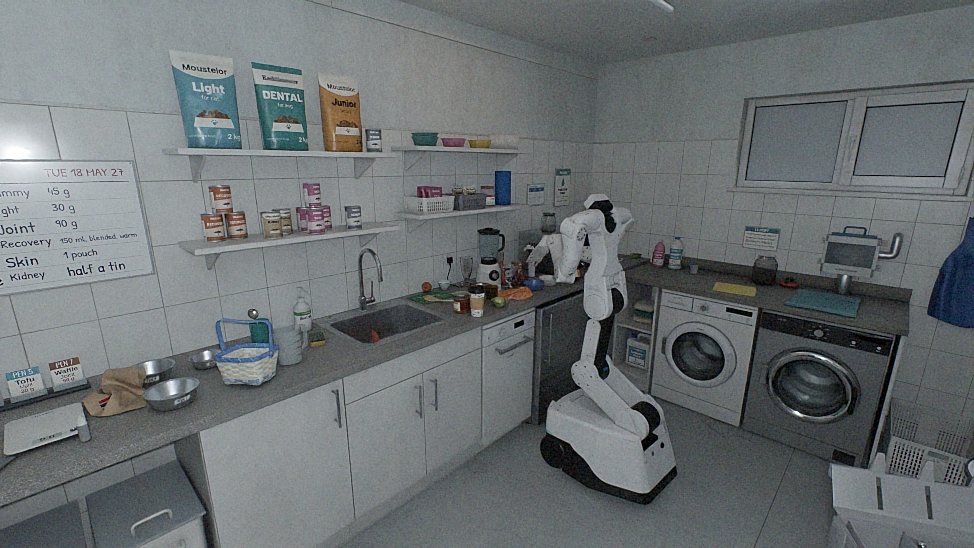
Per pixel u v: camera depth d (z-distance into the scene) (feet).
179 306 5.902
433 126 8.468
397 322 8.110
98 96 4.971
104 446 4.033
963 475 7.226
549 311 8.764
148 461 5.952
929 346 8.621
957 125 8.089
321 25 6.617
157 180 5.492
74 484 5.415
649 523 6.924
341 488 6.048
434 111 8.424
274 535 5.432
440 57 8.307
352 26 6.967
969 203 7.916
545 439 8.140
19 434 4.105
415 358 6.628
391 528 6.797
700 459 8.432
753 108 10.193
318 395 5.540
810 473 8.069
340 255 7.503
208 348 6.157
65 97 4.782
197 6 5.485
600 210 7.231
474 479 7.861
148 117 5.322
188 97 5.166
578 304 9.566
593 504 7.302
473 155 9.367
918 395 8.863
